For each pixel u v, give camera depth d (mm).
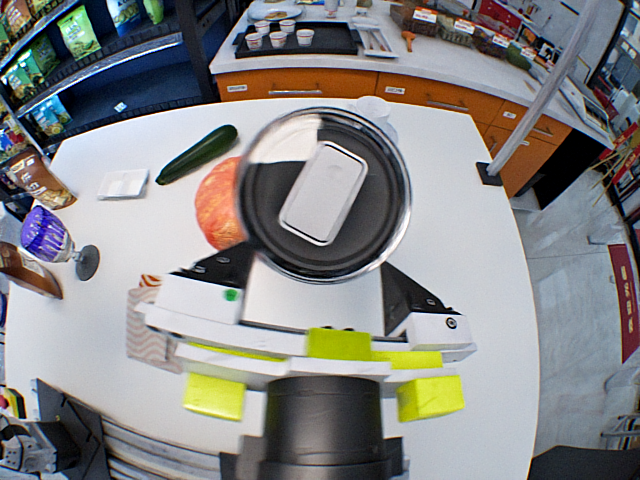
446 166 528
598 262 1282
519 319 387
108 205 482
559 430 789
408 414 102
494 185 509
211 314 115
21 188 963
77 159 552
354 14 758
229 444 308
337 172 178
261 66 626
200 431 313
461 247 449
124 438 257
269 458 80
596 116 595
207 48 857
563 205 1498
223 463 258
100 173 522
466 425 313
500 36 628
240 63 610
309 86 718
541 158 889
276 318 398
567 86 661
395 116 589
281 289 417
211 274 136
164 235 453
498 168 483
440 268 432
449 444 301
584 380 907
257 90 724
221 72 631
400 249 446
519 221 1419
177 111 603
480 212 481
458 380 109
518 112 696
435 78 633
